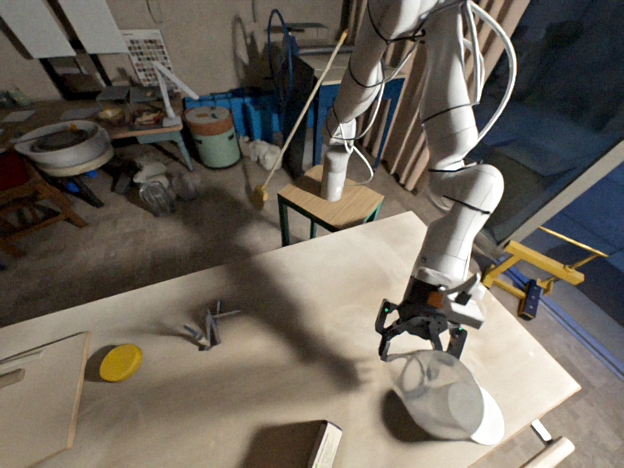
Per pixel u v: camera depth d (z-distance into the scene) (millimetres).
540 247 1780
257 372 444
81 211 1857
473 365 466
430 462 370
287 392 425
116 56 2098
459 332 360
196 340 475
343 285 574
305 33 2495
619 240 1860
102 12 1743
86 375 431
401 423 401
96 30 1796
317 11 2394
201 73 2419
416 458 373
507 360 474
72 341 458
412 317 372
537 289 1467
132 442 373
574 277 1197
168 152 2484
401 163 2224
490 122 365
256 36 2360
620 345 1314
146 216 1846
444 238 353
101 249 1620
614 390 1165
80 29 1765
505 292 1511
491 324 523
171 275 1505
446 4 319
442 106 332
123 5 1899
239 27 2262
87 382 424
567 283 1574
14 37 1815
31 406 389
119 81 2101
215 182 2169
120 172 2218
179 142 2022
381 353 391
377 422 401
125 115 1826
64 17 1833
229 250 1655
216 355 461
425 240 382
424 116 357
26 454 352
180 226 1789
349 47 1942
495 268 1480
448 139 341
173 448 370
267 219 1873
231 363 453
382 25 340
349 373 449
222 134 2050
